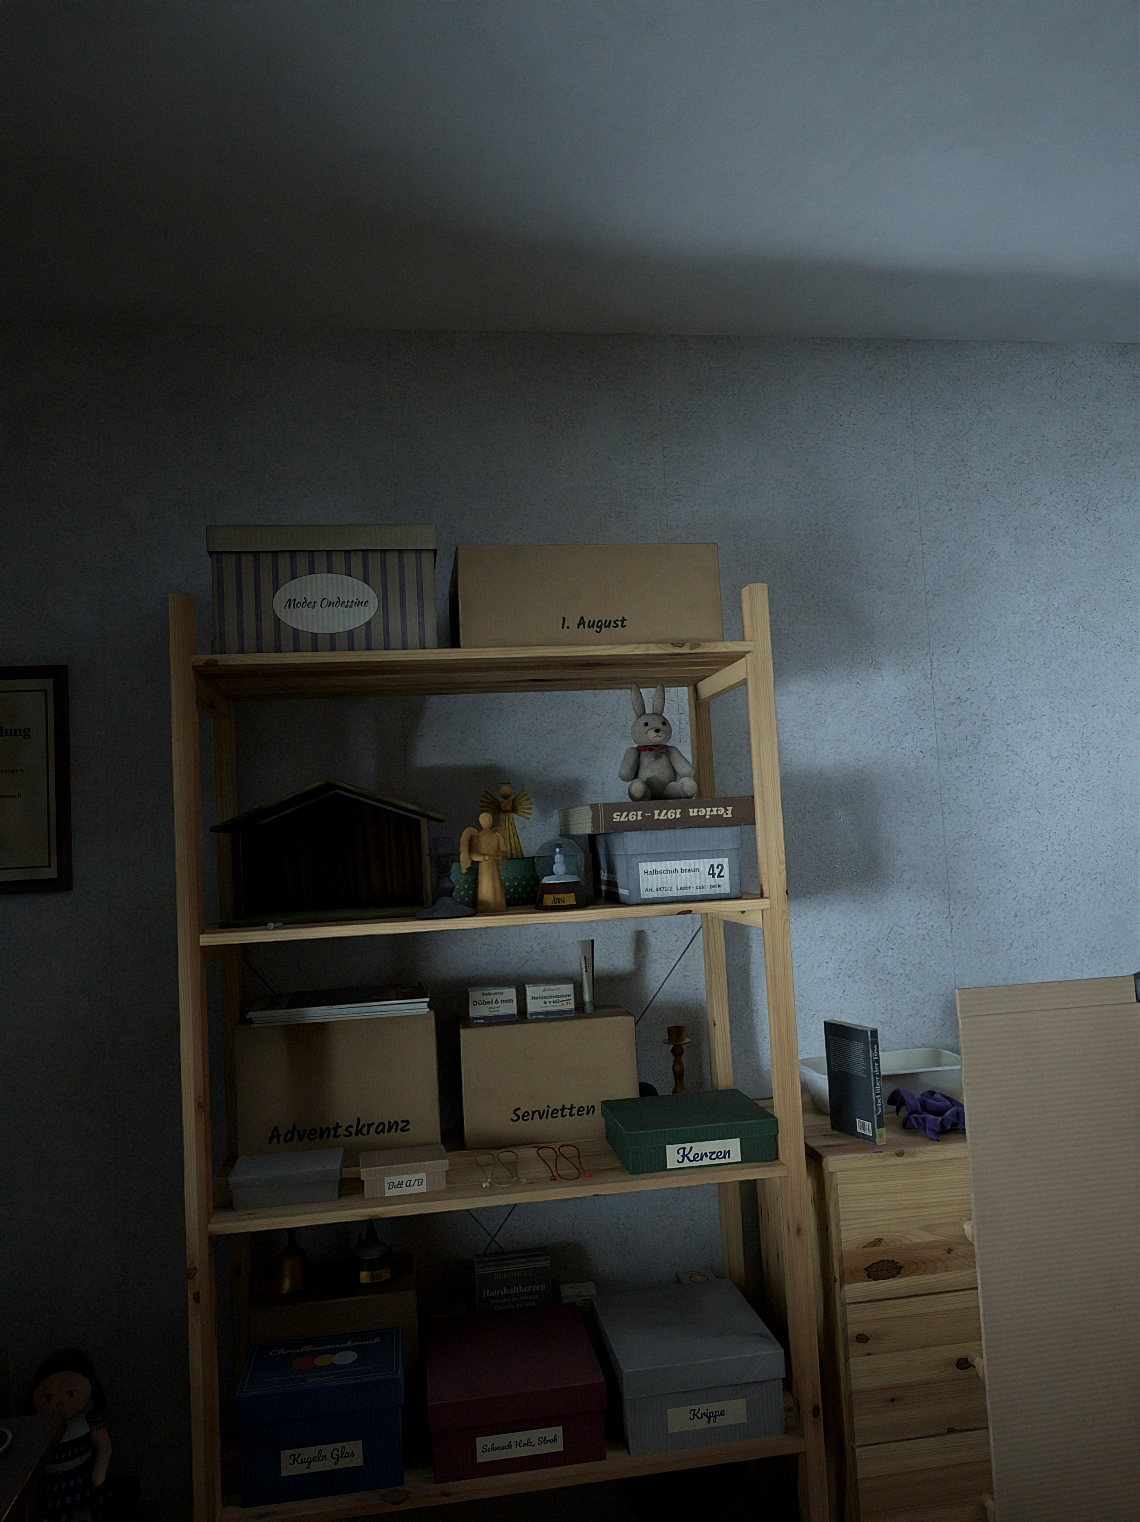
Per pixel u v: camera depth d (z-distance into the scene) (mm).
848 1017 2110
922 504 2216
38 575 1946
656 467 2136
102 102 1417
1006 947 2170
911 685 2182
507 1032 1820
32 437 1963
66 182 1580
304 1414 1528
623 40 1356
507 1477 1552
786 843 2118
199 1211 1501
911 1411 1655
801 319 2129
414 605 1646
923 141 1590
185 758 1544
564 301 2008
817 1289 1748
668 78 1429
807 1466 1601
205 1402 1484
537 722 2062
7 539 1943
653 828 1686
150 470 1990
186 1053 1514
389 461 2058
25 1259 1858
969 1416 1668
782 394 2188
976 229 1836
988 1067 1189
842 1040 1778
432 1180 1602
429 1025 1772
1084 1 1332
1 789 1902
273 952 1958
